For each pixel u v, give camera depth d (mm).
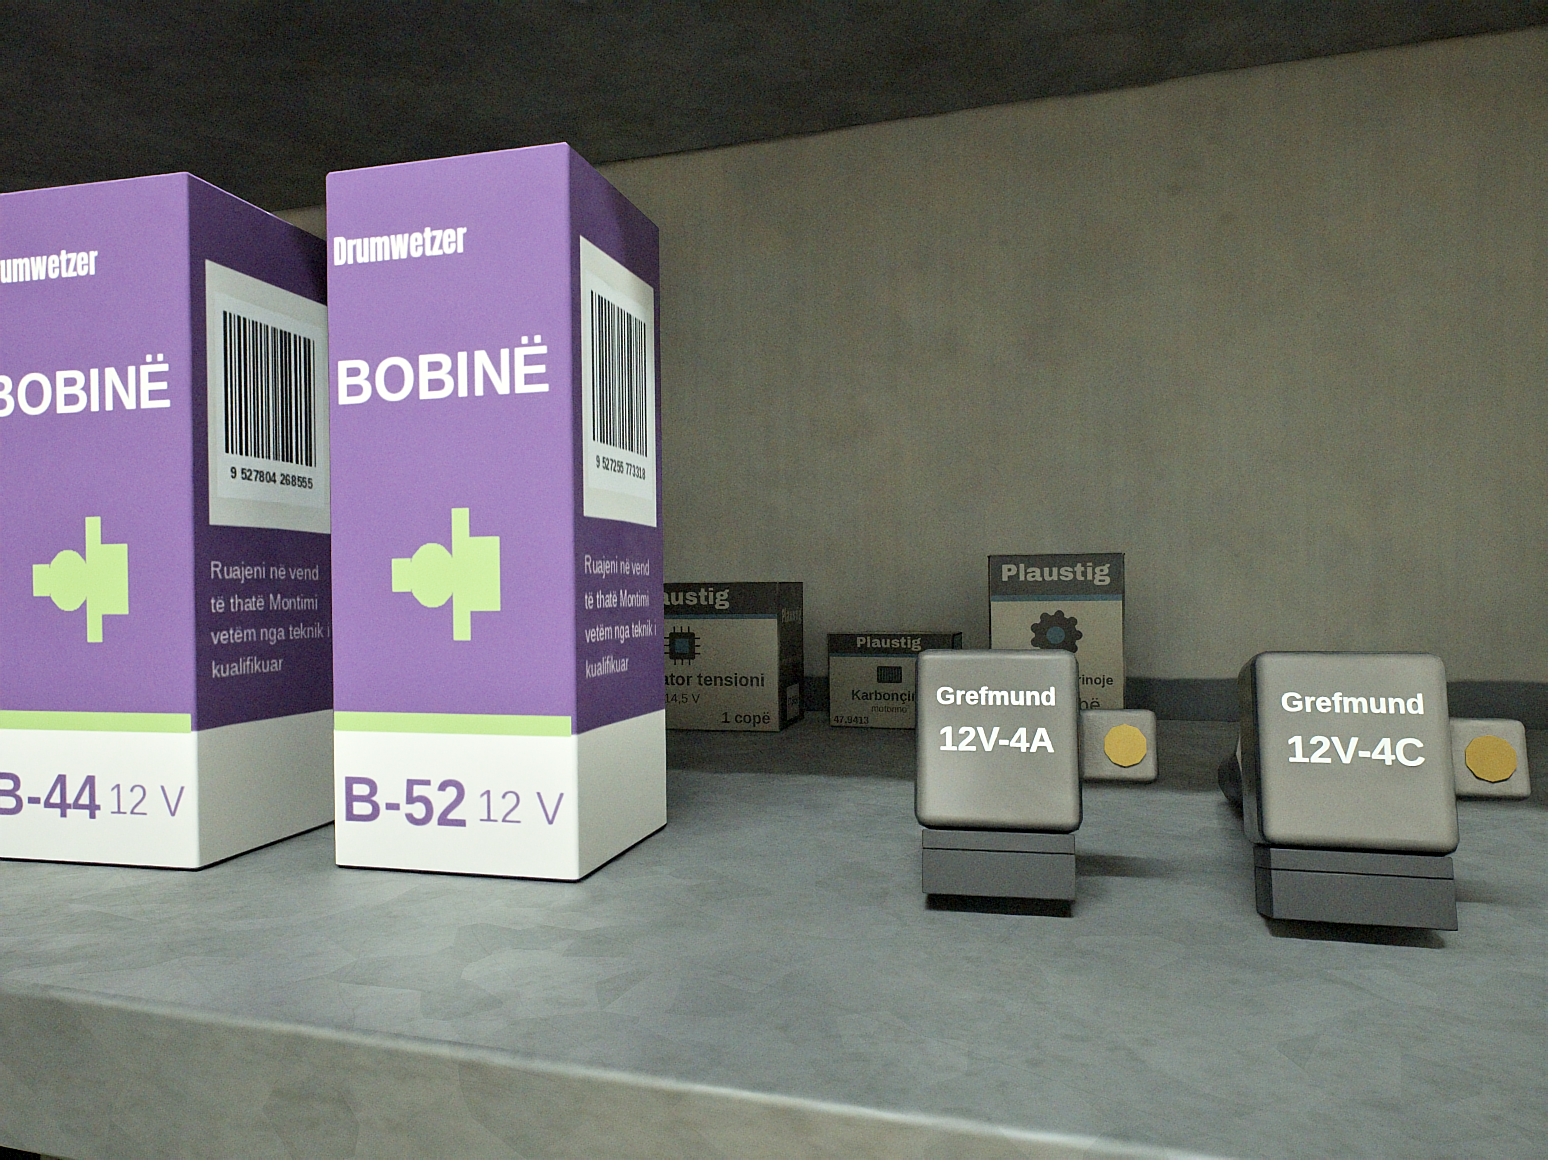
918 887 236
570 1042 158
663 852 270
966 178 549
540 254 243
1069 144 533
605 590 259
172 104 525
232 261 270
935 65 495
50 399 265
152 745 259
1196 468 516
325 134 562
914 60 490
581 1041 158
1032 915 216
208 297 262
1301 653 206
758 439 585
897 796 338
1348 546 496
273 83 505
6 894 240
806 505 577
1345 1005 168
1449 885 192
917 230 557
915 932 206
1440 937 199
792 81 509
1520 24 464
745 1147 143
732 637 492
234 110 532
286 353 290
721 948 198
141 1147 175
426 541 251
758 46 476
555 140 573
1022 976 182
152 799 259
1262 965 186
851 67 496
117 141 567
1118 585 434
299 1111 165
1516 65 474
